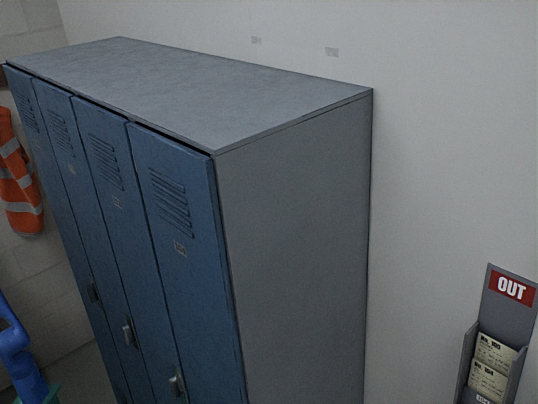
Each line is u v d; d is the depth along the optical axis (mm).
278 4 1186
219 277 950
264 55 1297
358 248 1226
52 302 2764
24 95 1570
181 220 977
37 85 1412
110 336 1982
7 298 2580
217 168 831
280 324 1105
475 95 892
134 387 2002
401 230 1159
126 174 1128
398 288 1242
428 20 906
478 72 871
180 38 1582
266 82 1152
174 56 1484
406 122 1031
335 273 1191
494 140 897
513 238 942
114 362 2130
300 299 1126
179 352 1339
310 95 1038
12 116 2308
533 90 811
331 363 1326
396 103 1032
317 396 1334
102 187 1306
